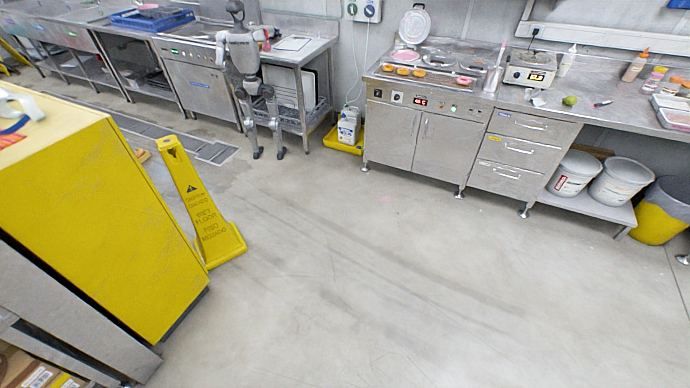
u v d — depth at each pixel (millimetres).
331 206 2443
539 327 1737
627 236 2194
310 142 3095
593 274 1977
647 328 1726
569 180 2086
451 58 2210
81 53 4462
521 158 2035
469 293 1891
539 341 1682
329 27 2717
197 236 2018
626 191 2009
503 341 1684
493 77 1842
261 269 2032
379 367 1598
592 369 1580
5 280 905
